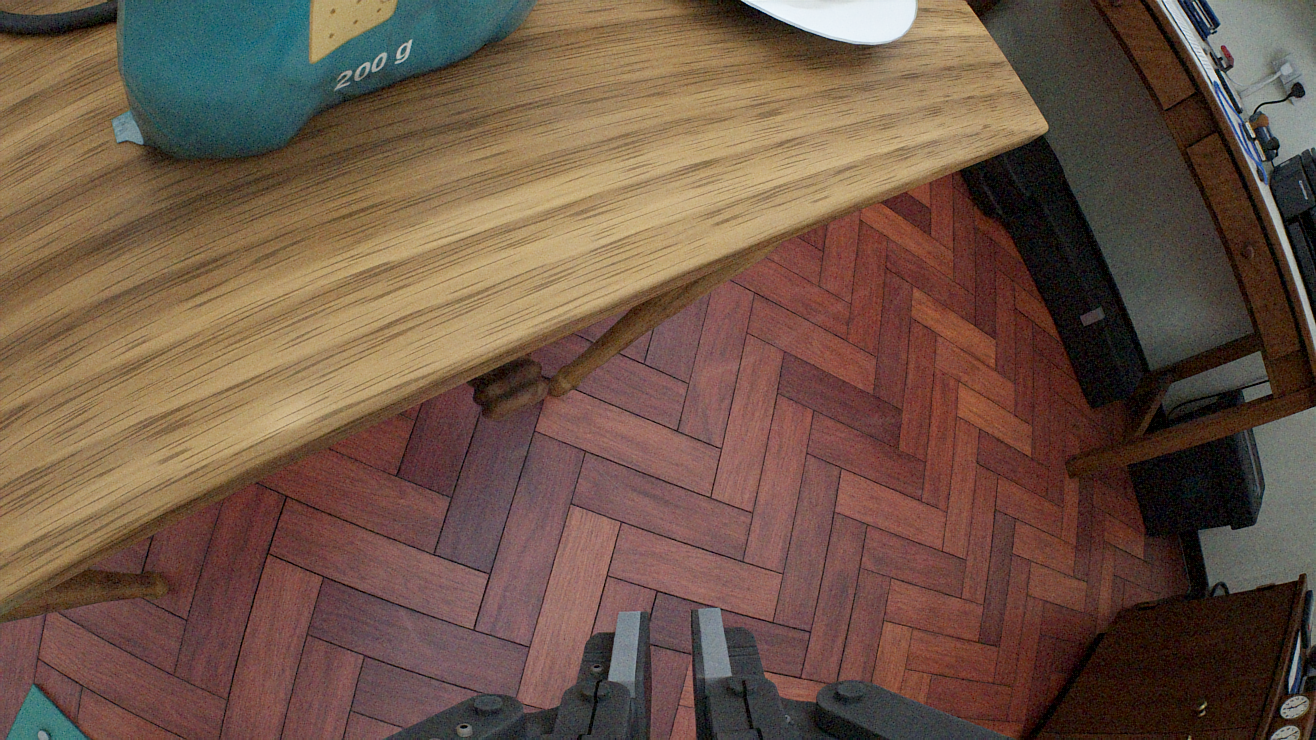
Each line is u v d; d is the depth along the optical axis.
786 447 1.126
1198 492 1.431
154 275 0.144
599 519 0.961
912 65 0.310
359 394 0.162
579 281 0.196
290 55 0.129
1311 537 1.281
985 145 0.319
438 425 0.901
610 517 0.968
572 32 0.222
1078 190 1.712
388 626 0.799
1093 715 1.065
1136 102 1.449
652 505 1.000
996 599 1.258
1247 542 1.502
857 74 0.285
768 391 1.141
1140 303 1.669
